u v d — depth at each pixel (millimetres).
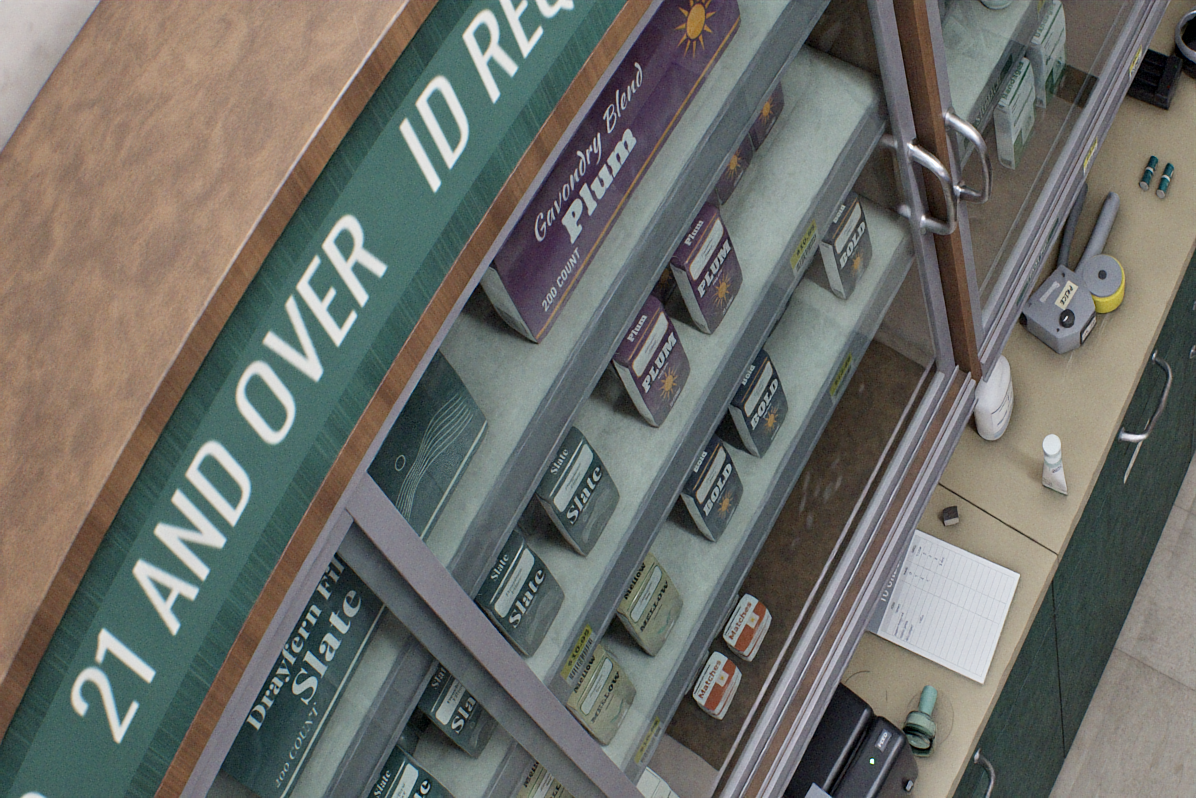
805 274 1350
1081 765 2548
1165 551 2708
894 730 1568
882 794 1560
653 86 933
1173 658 2606
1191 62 2091
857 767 1555
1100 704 2595
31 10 623
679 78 959
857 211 1282
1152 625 2645
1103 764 2540
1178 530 2723
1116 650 2637
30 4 621
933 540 1810
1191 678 2581
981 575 1775
